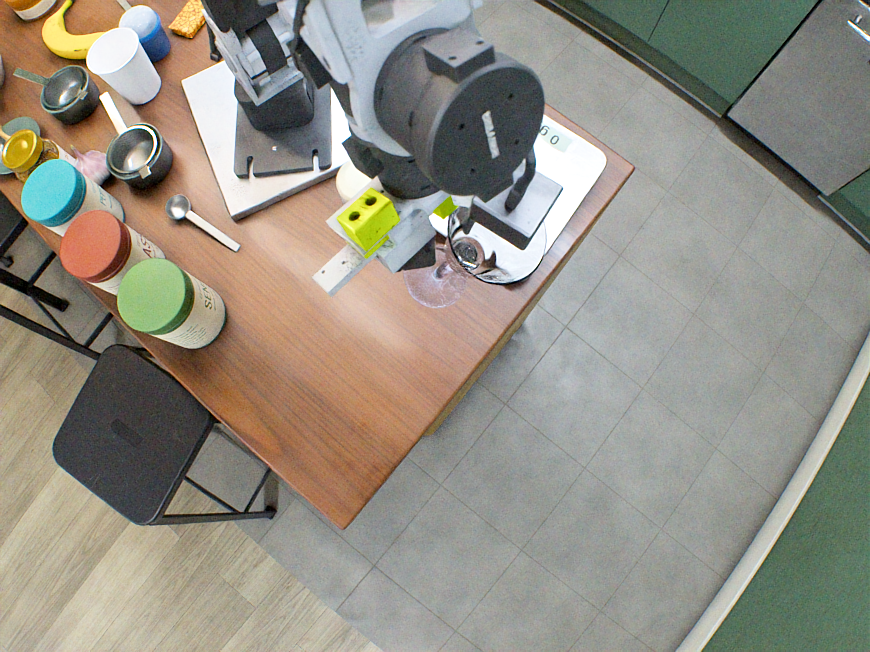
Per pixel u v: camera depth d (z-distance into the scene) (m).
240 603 1.408
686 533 1.455
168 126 0.682
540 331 1.569
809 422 1.518
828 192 1.536
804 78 1.283
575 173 0.651
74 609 1.388
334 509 0.588
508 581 1.429
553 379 1.541
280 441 0.602
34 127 0.673
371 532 1.453
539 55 1.761
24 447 1.482
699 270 1.611
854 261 1.626
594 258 1.615
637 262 1.614
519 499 1.474
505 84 0.195
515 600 1.419
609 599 1.418
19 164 0.565
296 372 0.618
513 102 0.205
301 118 0.636
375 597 1.418
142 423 0.858
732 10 1.287
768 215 1.653
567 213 0.640
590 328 1.572
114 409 0.862
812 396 1.534
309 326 0.629
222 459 1.488
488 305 0.635
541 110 0.217
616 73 1.751
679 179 1.672
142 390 0.869
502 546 1.448
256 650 1.381
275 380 0.616
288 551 1.440
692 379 1.543
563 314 1.579
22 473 1.466
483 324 0.631
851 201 1.502
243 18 0.454
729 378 1.545
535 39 1.775
